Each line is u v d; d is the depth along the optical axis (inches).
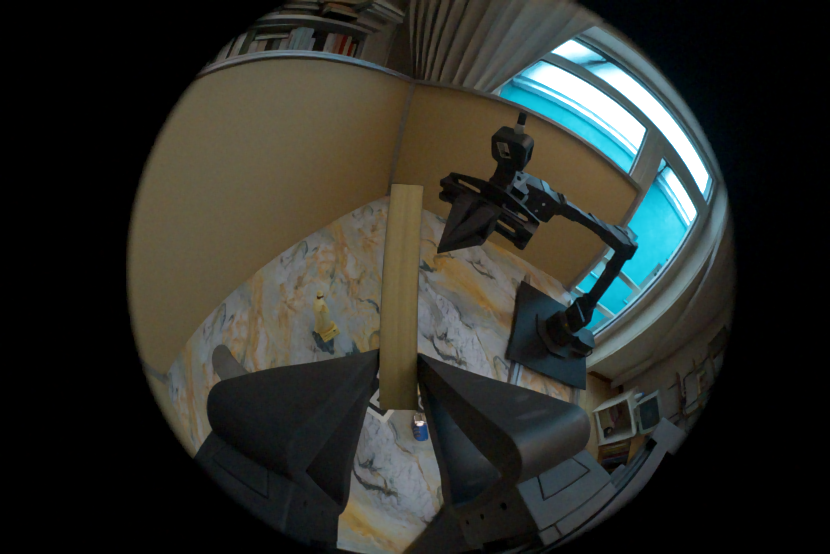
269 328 14.72
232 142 7.56
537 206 11.75
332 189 25.68
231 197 10.88
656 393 17.88
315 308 13.26
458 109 24.89
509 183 8.70
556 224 29.54
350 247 26.54
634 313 38.04
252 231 15.64
